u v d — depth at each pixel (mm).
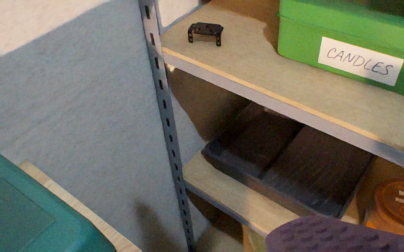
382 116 492
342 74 553
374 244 70
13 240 284
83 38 559
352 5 503
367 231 77
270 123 1022
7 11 454
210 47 632
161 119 805
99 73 612
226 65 593
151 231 973
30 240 283
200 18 704
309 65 580
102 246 302
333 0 516
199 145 994
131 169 791
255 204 847
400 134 467
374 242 70
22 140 545
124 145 740
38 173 537
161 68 676
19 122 529
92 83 608
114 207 798
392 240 70
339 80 549
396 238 70
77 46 556
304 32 547
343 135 501
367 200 836
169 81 773
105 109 656
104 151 699
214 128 1024
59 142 603
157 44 640
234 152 957
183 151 938
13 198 312
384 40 481
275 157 921
